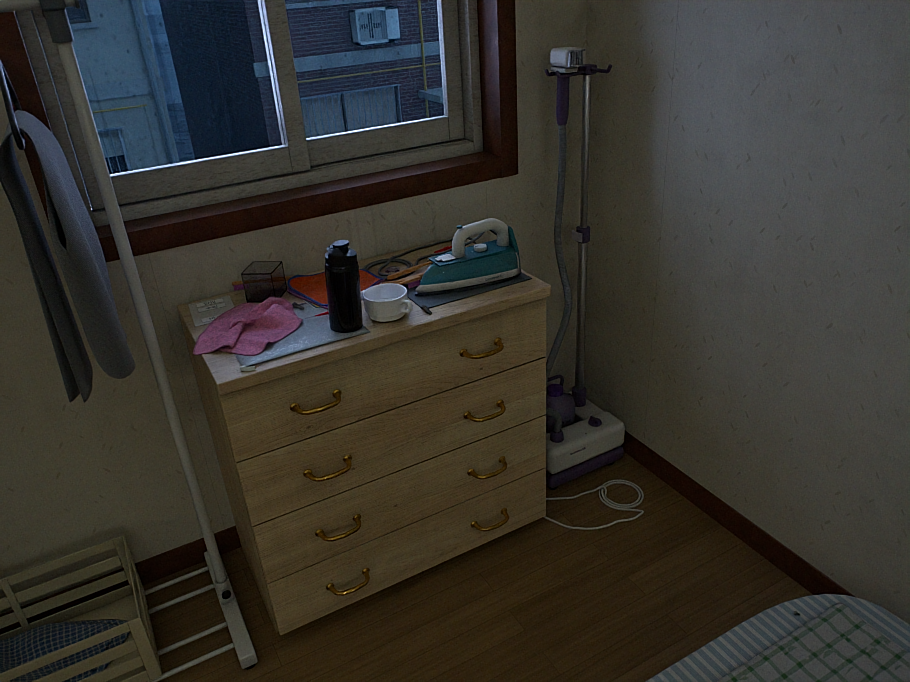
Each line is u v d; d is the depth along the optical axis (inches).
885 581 64.72
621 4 73.76
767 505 75.14
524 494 78.51
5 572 71.22
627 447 94.36
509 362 69.81
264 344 59.17
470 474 72.78
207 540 69.90
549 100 80.74
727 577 75.27
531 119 80.56
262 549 64.06
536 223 86.62
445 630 71.48
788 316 66.15
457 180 78.68
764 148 63.42
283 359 57.77
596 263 89.67
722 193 68.99
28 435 67.15
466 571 78.24
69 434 68.99
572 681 65.60
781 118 61.10
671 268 78.06
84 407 68.69
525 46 76.64
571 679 65.78
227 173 70.92
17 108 55.48
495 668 67.29
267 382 57.79
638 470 91.65
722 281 72.09
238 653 68.17
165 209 68.72
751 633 59.55
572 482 90.35
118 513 74.70
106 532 74.88
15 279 61.53
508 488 76.85
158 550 78.75
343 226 74.50
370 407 63.77
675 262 77.26
